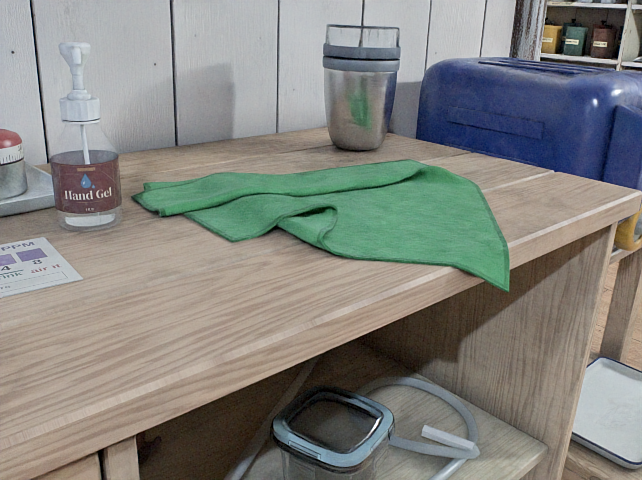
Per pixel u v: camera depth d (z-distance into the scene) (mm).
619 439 993
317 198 635
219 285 438
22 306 396
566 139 883
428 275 469
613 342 1236
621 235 958
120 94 787
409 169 769
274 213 552
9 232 520
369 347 1108
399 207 617
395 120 1157
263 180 671
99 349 351
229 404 934
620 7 3098
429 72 1051
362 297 428
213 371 346
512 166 816
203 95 868
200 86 861
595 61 3252
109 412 307
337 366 1045
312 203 568
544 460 880
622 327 1215
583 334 794
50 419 290
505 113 952
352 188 663
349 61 799
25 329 369
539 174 781
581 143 869
